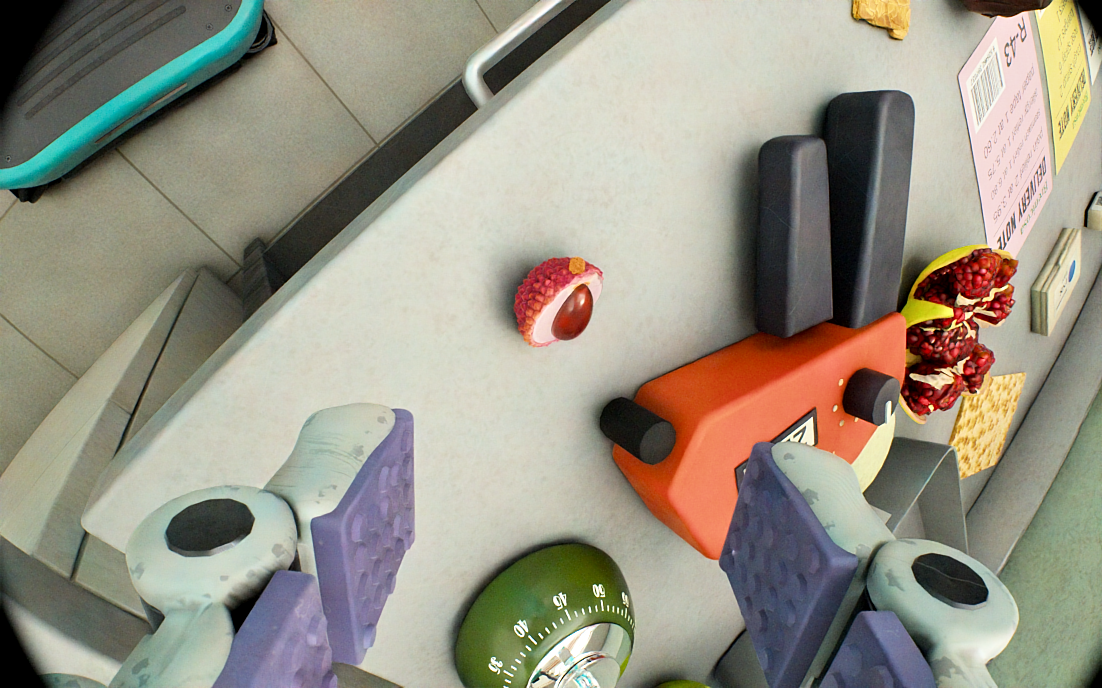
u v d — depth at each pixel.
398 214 0.169
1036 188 0.431
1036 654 0.457
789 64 0.236
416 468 0.197
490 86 0.812
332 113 0.915
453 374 0.194
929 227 0.341
